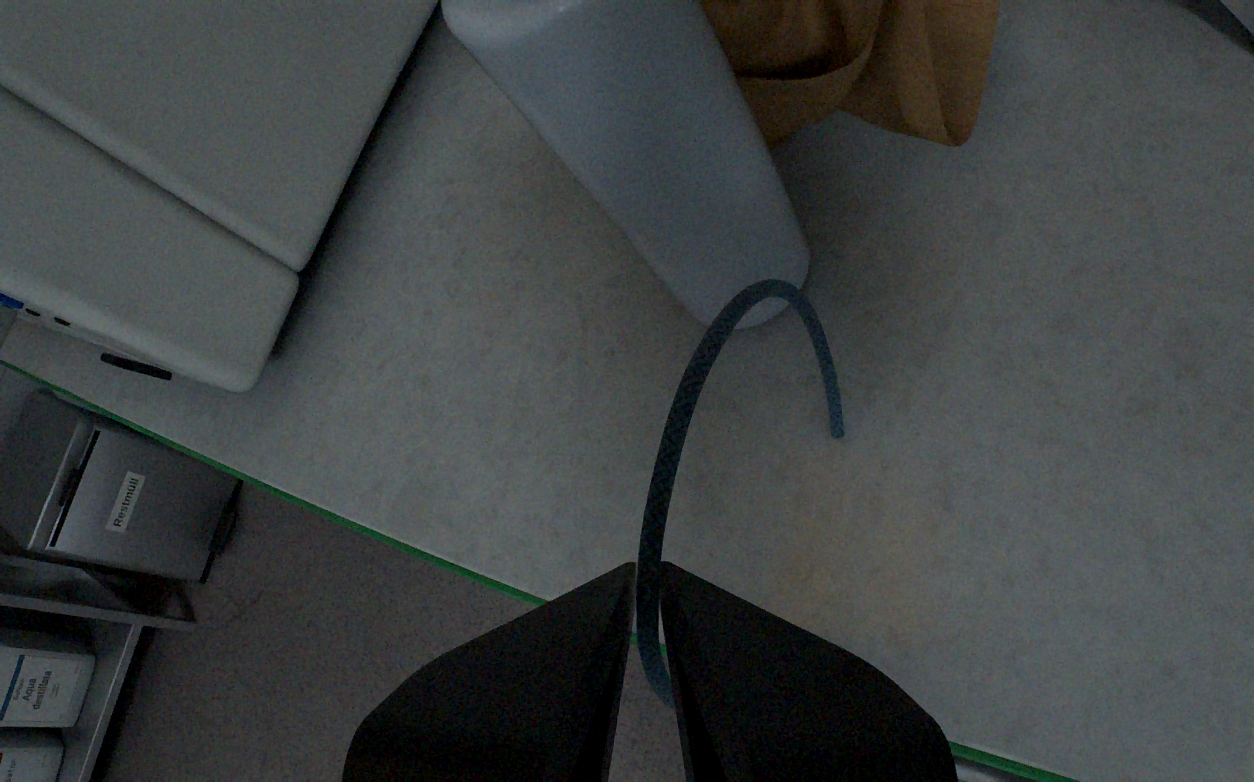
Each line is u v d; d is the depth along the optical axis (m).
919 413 0.221
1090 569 0.185
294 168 0.326
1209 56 0.214
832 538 0.220
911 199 0.246
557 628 0.101
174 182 0.280
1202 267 0.196
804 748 0.066
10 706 1.338
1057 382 0.205
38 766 1.401
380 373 0.326
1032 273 0.219
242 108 0.298
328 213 0.349
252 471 0.343
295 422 0.341
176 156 0.277
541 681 0.083
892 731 0.067
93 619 1.558
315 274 0.373
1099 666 0.176
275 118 0.312
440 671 0.084
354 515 0.305
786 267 0.231
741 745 0.069
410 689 0.078
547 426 0.278
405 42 0.365
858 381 0.233
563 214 0.311
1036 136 0.233
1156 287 0.201
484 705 0.075
